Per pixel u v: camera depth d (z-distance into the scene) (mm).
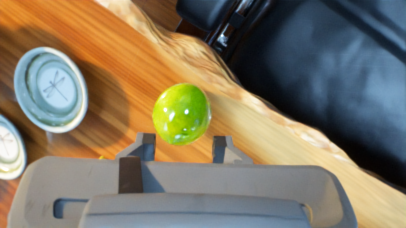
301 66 547
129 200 87
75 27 336
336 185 198
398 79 514
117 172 197
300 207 91
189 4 381
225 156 250
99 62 344
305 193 194
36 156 406
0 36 360
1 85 382
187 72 327
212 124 340
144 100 347
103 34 333
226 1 375
